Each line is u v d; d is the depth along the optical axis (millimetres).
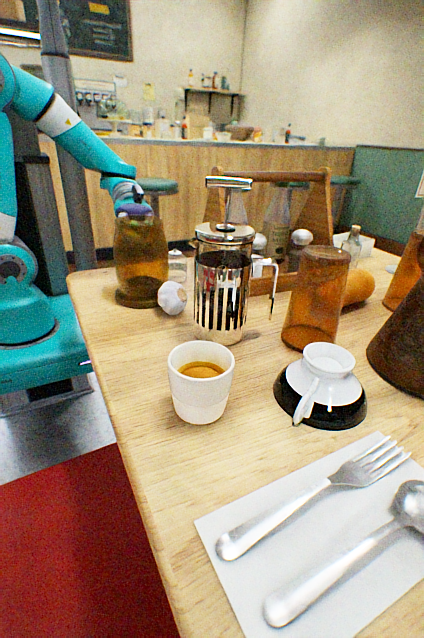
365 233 3600
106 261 2814
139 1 4046
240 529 233
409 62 2904
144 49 4285
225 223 397
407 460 298
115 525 516
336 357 357
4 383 641
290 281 603
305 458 297
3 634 400
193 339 457
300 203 3526
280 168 3221
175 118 4569
